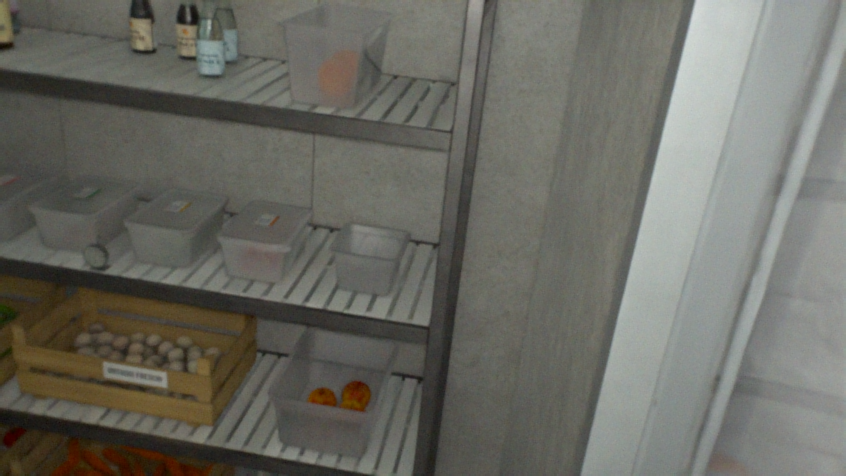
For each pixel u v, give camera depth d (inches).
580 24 65.49
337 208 76.51
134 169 78.40
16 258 63.04
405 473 67.01
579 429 30.32
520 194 72.75
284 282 63.62
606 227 31.29
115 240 67.93
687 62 21.33
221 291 61.65
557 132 69.69
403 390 78.43
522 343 79.55
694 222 23.21
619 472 27.51
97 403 70.75
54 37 67.91
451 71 68.94
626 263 24.90
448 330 76.96
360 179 74.79
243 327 78.78
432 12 67.06
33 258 63.31
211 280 62.71
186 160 77.01
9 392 72.24
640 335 25.09
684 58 21.30
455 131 51.59
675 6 23.76
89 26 72.77
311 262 69.04
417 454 63.71
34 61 58.85
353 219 76.73
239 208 78.31
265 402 74.40
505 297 77.62
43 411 70.20
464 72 49.84
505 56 67.62
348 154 73.90
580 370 32.59
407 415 74.66
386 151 73.14
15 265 62.39
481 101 66.70
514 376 81.39
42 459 81.62
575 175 48.90
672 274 24.02
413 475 64.72
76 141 78.13
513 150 71.06
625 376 25.83
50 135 78.33
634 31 32.02
